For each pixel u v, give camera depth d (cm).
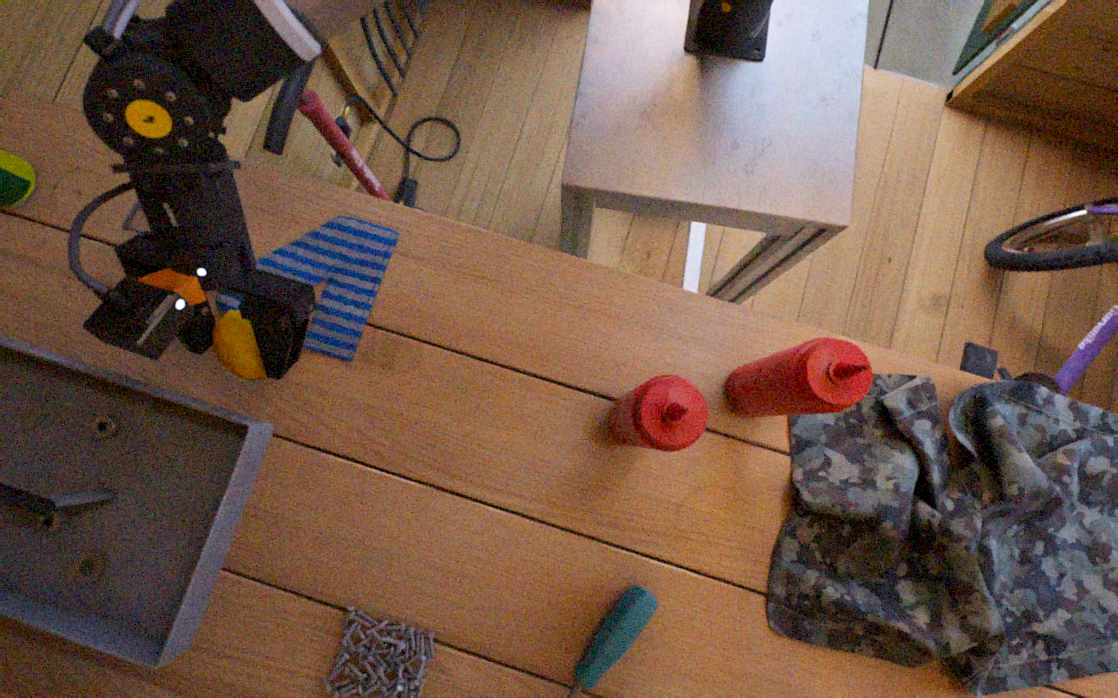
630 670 50.1
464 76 153.5
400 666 49.2
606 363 54.4
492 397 54.0
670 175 59.1
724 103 60.3
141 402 45.7
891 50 153.5
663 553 51.6
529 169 149.1
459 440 53.4
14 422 45.6
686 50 61.2
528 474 52.8
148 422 45.5
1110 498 51.2
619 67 61.1
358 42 134.8
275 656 50.6
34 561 43.9
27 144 58.5
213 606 51.3
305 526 52.3
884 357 54.2
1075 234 144.9
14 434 45.4
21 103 59.3
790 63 60.9
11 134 58.7
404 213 56.9
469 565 51.6
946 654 45.6
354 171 115.2
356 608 51.2
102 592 43.5
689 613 50.8
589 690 49.9
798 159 59.2
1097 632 49.5
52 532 43.6
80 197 57.6
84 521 44.3
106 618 43.1
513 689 50.0
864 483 49.3
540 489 52.6
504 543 51.9
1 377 46.2
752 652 50.2
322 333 54.8
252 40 30.5
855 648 49.8
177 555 43.8
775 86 60.5
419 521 52.3
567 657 50.3
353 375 54.4
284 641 50.8
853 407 53.3
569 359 54.5
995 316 141.9
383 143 150.8
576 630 50.7
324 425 53.7
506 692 49.9
